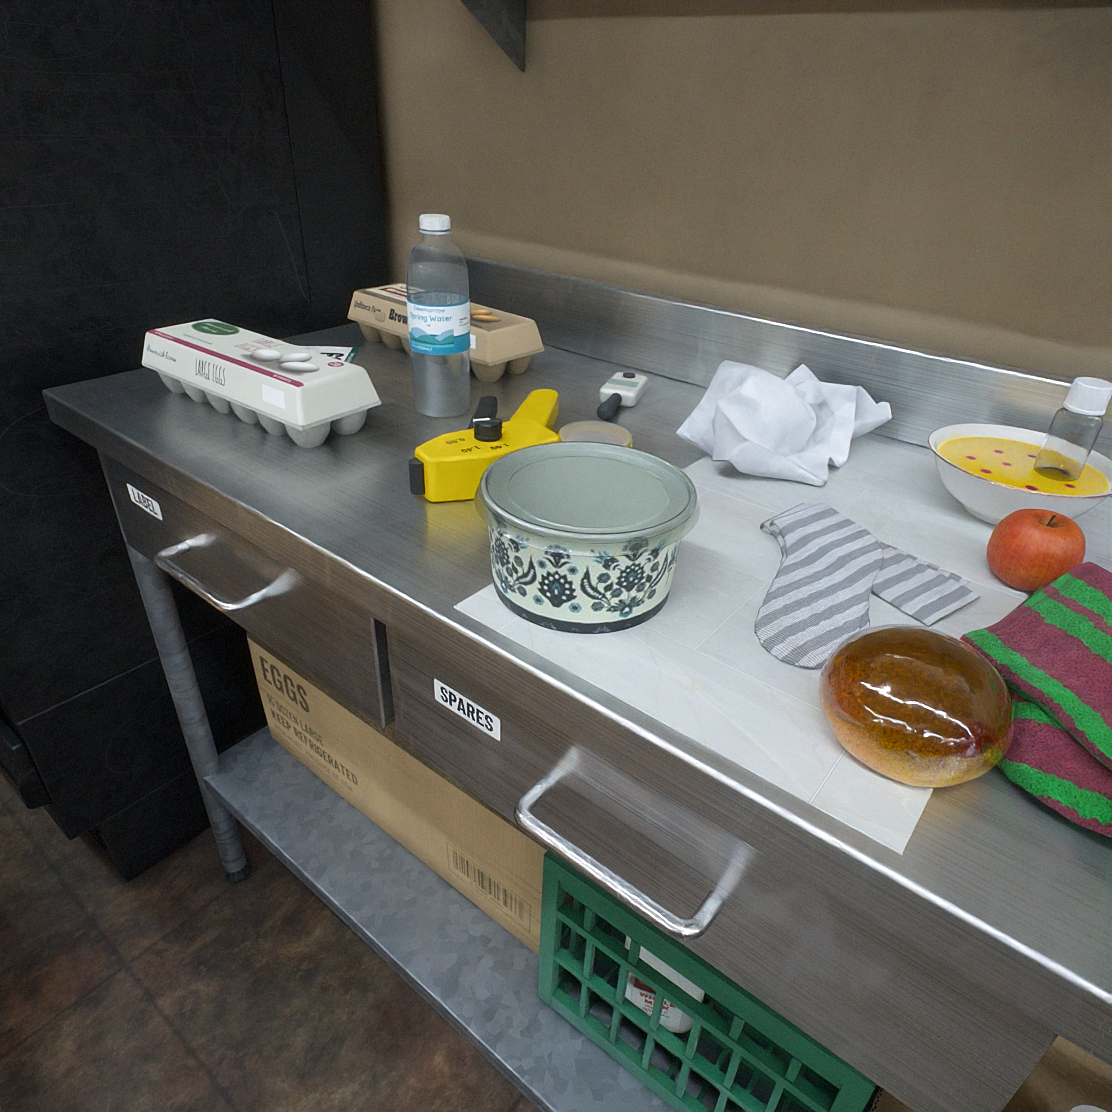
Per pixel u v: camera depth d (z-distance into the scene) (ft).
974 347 2.629
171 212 3.255
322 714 3.563
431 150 3.816
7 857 4.460
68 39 2.772
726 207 2.985
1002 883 1.187
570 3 3.063
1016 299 2.497
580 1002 2.807
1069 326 2.435
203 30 3.103
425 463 2.143
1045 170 2.321
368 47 3.684
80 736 3.795
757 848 1.361
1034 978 1.100
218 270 3.502
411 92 3.752
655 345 3.260
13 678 3.436
